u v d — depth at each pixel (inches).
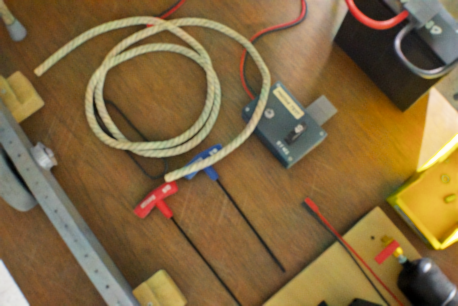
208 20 27.92
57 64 27.43
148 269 24.04
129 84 27.07
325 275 23.29
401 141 26.15
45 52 27.67
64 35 28.01
